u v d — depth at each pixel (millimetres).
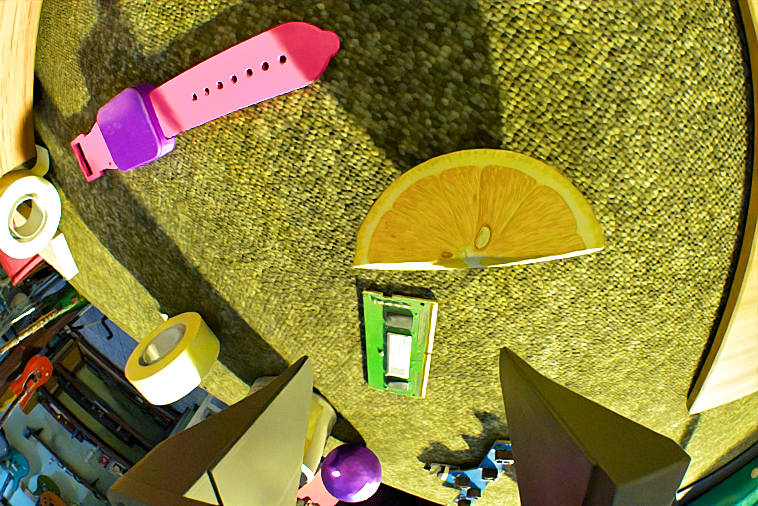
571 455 60
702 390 107
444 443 191
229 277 157
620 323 112
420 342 142
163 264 169
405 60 87
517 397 98
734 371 95
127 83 113
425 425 184
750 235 72
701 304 96
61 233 195
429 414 176
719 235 82
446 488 237
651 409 133
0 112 102
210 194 132
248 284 155
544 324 122
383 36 85
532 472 81
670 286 97
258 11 88
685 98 67
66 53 112
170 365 143
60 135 142
